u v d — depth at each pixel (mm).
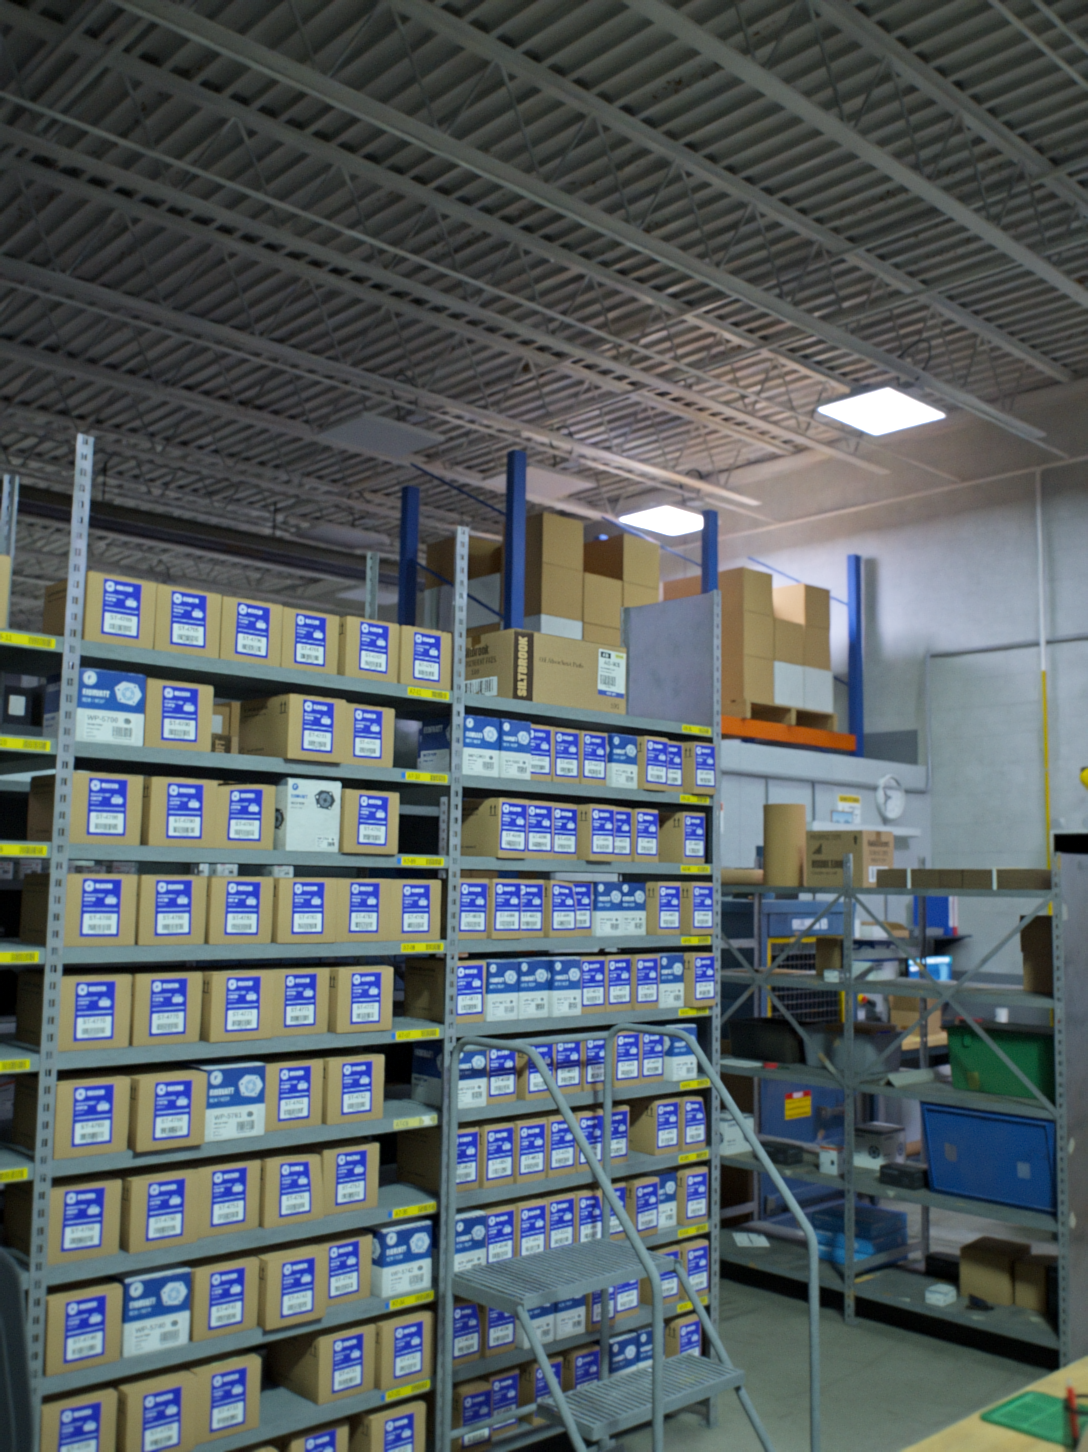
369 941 3577
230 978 3277
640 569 8267
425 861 3718
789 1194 3495
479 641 4155
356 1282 3504
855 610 9855
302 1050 3650
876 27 5254
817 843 5984
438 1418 3597
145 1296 3081
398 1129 3588
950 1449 1914
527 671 4058
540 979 3998
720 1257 5896
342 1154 3500
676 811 4717
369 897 3586
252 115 5945
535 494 9236
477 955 4275
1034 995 5098
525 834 3961
